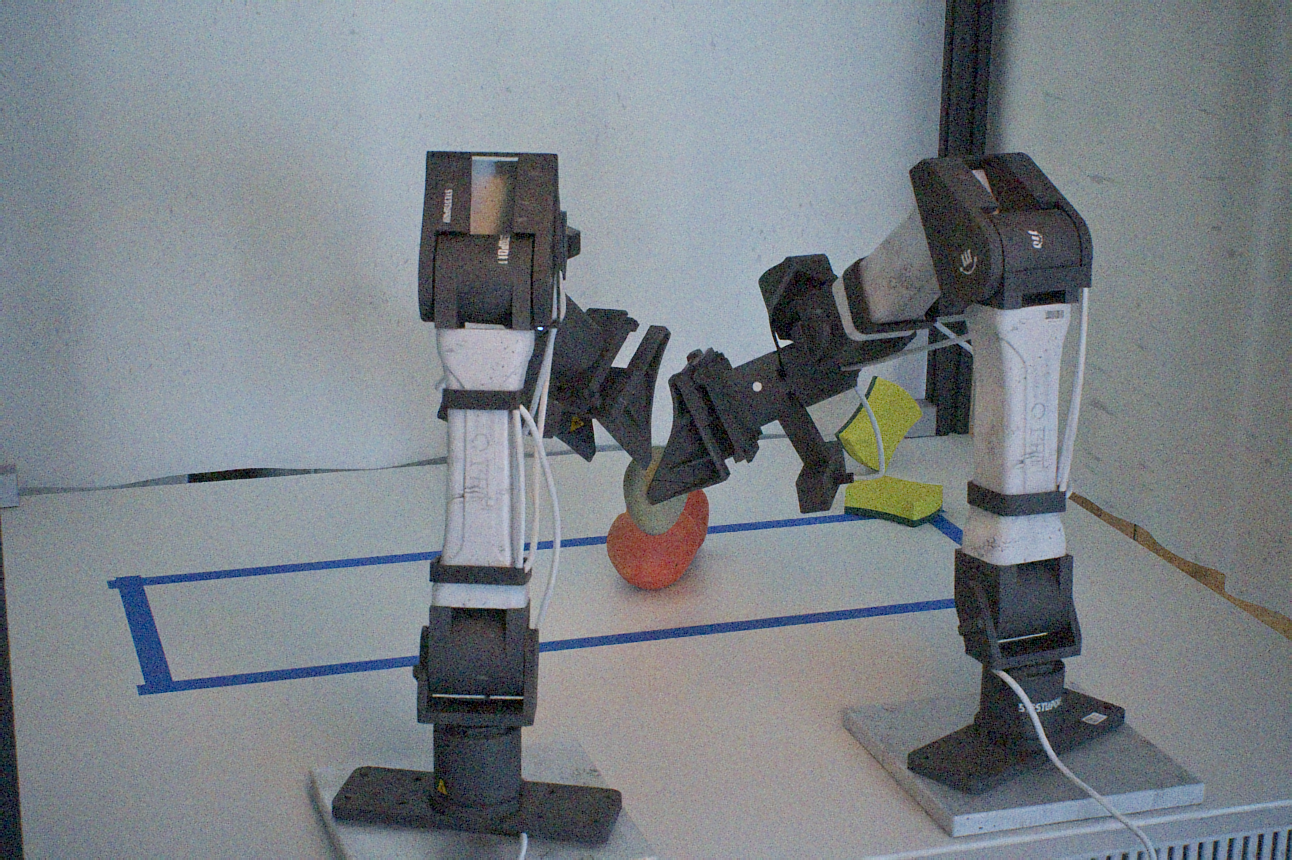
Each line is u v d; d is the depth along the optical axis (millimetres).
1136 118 2250
